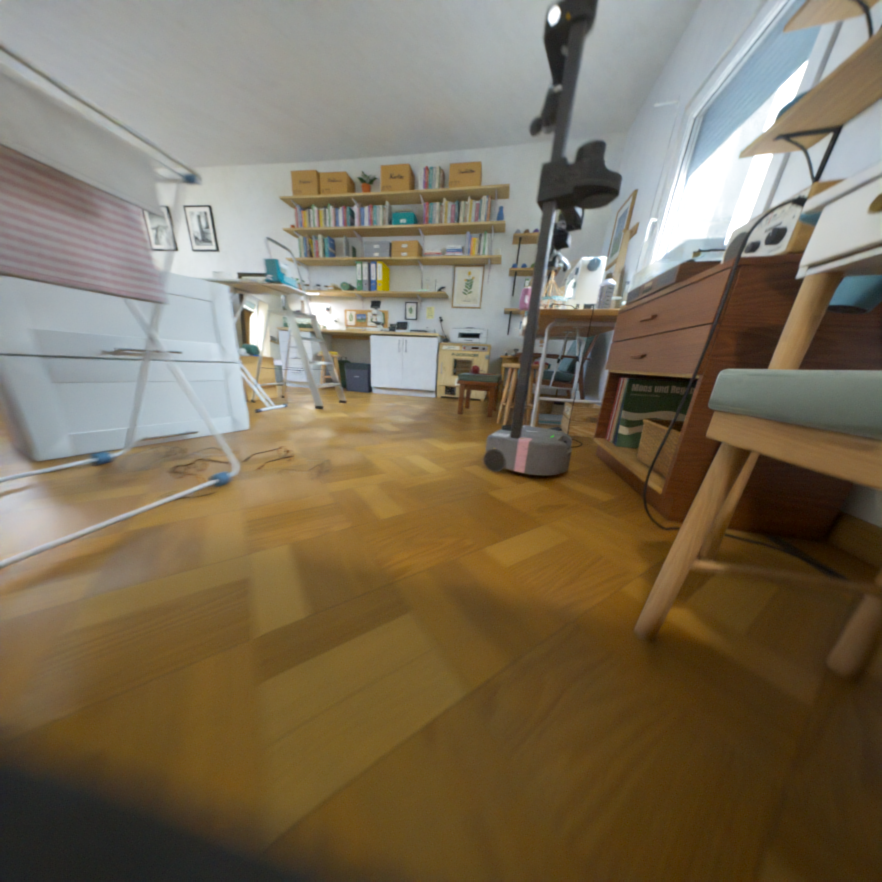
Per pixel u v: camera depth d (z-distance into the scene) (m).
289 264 4.257
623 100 2.820
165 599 0.569
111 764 0.353
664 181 2.208
